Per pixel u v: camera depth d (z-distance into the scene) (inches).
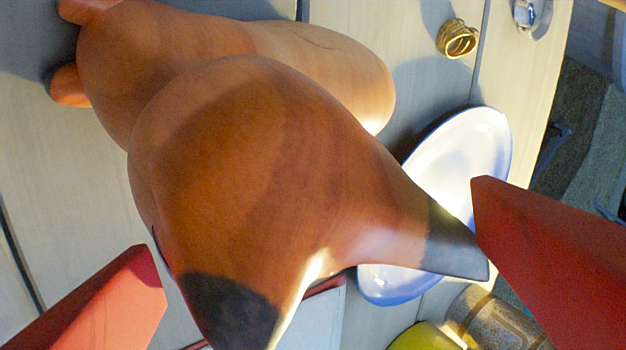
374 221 3.38
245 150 3.07
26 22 5.84
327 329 13.67
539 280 2.32
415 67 11.24
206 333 2.46
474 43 11.20
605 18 32.50
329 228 3.17
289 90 3.36
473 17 11.75
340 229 3.23
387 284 14.34
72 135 7.08
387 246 3.45
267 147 3.10
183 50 4.83
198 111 3.28
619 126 129.17
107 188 7.89
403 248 3.48
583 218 2.18
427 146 12.29
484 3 12.01
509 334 17.54
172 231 2.96
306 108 3.30
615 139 130.78
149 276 3.43
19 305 7.65
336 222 3.20
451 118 11.80
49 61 6.33
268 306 2.71
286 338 12.74
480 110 12.61
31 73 6.23
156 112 3.60
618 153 140.50
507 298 125.39
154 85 4.45
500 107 14.63
